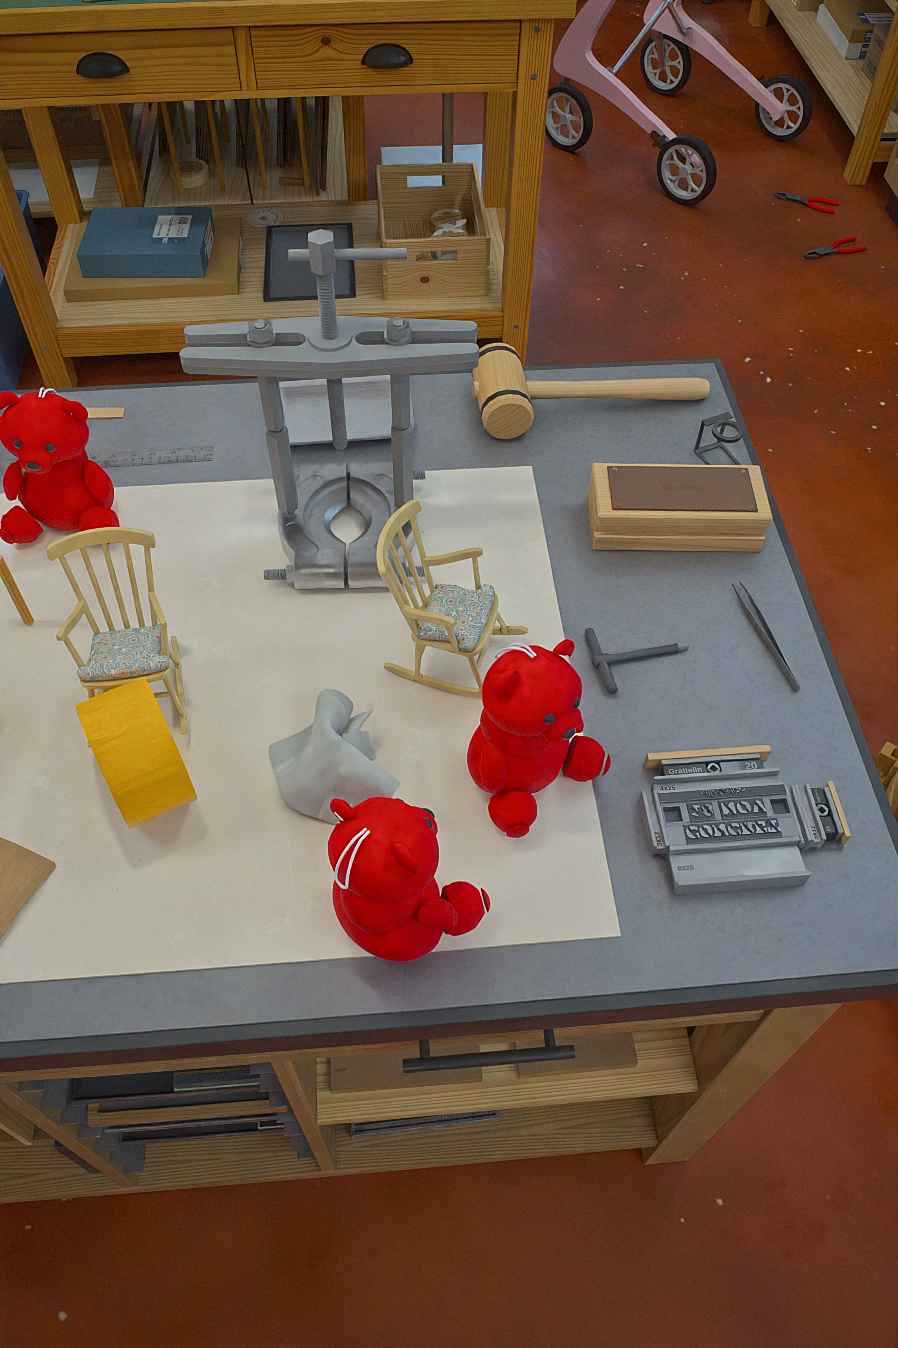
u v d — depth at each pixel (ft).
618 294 9.492
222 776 3.017
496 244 8.898
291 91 6.767
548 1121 4.835
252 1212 4.982
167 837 2.897
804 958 2.725
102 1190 4.628
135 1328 4.685
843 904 2.817
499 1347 4.666
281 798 2.977
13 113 9.758
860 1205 5.033
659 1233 4.953
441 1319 4.729
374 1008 2.632
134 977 2.669
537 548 3.568
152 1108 3.899
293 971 2.686
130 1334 4.671
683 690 3.234
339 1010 2.628
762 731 3.148
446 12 6.355
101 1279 4.799
